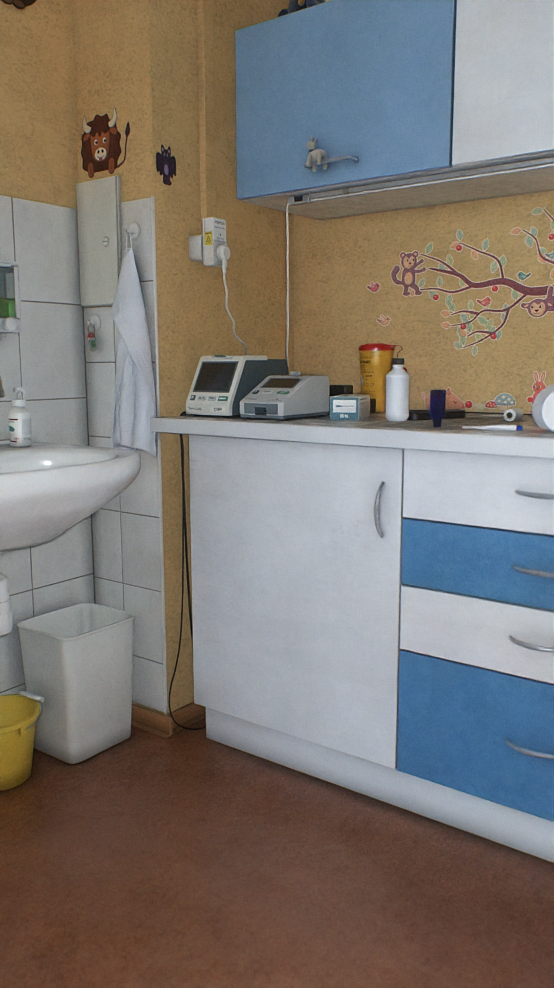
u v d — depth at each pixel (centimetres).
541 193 203.5
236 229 227.6
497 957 138.4
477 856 166.7
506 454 152.4
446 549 164.5
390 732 178.4
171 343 211.4
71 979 133.8
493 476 156.6
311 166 196.2
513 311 211.5
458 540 162.7
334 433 174.6
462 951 139.8
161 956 138.9
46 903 152.6
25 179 204.1
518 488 153.9
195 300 217.1
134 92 201.0
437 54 174.4
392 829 176.4
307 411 201.5
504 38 165.7
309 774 199.4
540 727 157.5
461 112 173.0
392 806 185.6
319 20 190.2
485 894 154.8
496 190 201.0
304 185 198.5
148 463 214.0
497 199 210.2
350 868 162.9
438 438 160.2
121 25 200.7
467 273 217.6
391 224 229.0
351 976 134.2
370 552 175.5
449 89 173.9
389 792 185.9
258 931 144.9
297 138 198.0
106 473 166.8
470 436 156.2
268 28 198.8
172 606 221.1
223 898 153.9
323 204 218.0
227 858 166.3
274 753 205.3
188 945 141.5
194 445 202.1
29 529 161.6
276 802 187.4
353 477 175.6
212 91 211.6
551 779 157.5
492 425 164.6
